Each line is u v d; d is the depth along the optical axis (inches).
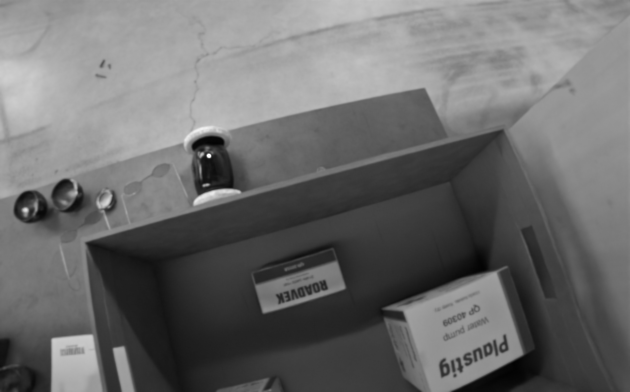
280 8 71.95
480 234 22.06
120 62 67.00
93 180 24.63
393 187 21.43
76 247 22.81
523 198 16.58
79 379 19.61
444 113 63.51
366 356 20.81
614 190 13.65
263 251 22.97
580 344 13.78
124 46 68.58
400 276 22.56
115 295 15.90
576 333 13.94
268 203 17.16
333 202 20.58
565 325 14.66
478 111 63.97
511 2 76.16
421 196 24.43
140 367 15.74
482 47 69.87
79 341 20.48
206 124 61.77
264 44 68.20
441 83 65.87
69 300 21.46
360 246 23.20
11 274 21.87
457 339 15.72
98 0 74.35
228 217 17.40
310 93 64.21
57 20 72.17
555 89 15.92
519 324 15.90
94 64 67.01
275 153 25.57
